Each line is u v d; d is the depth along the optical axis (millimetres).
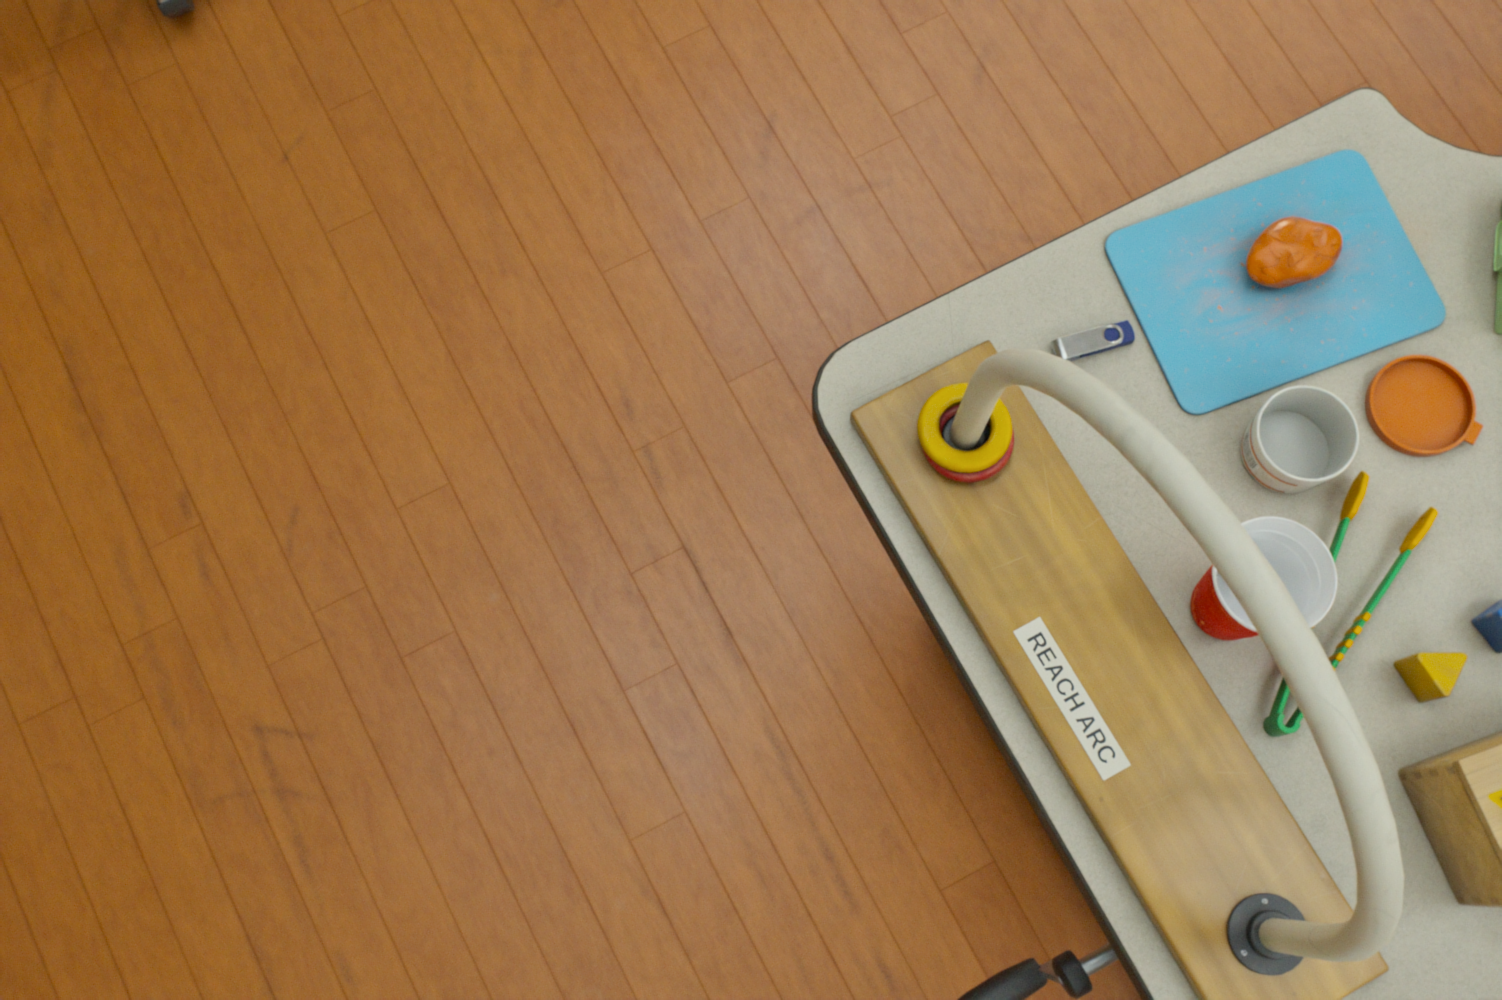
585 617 1775
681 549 1795
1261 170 1094
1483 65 1950
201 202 1913
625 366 1854
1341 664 1003
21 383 1853
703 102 1944
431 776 1730
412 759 1735
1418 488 1033
